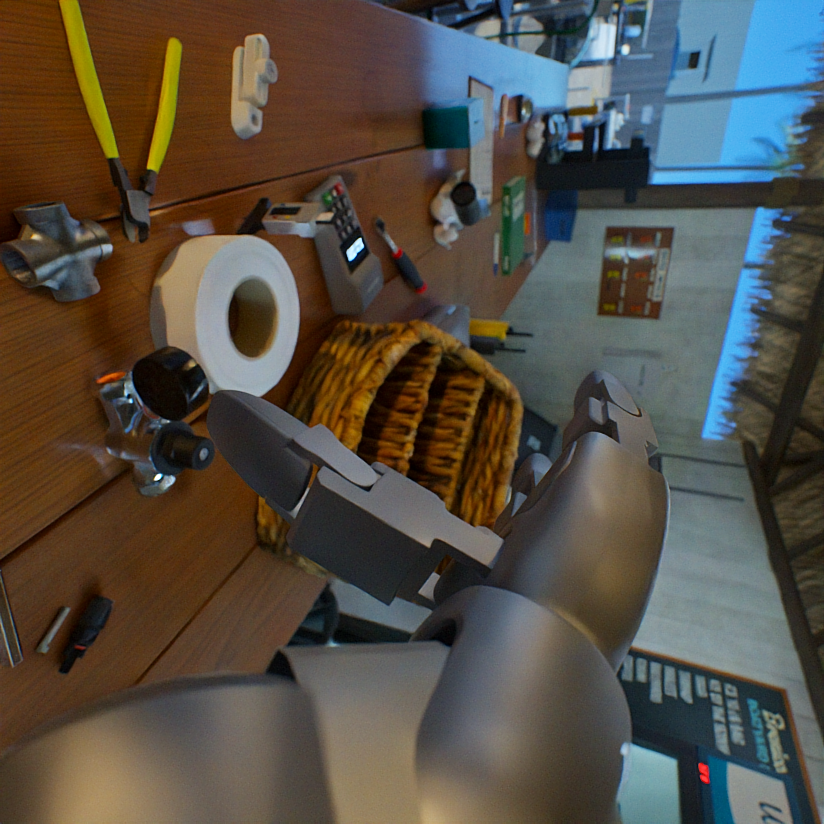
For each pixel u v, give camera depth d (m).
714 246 3.761
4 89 0.335
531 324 4.580
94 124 0.382
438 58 0.994
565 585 0.124
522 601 0.112
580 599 0.123
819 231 3.752
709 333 4.055
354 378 0.657
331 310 0.746
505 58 1.441
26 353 0.366
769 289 4.356
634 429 0.196
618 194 3.720
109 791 0.059
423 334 0.703
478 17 2.428
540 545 0.132
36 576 0.393
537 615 0.109
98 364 0.418
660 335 4.204
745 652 2.776
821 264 3.876
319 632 1.684
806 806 2.175
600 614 0.122
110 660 0.465
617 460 0.160
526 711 0.088
